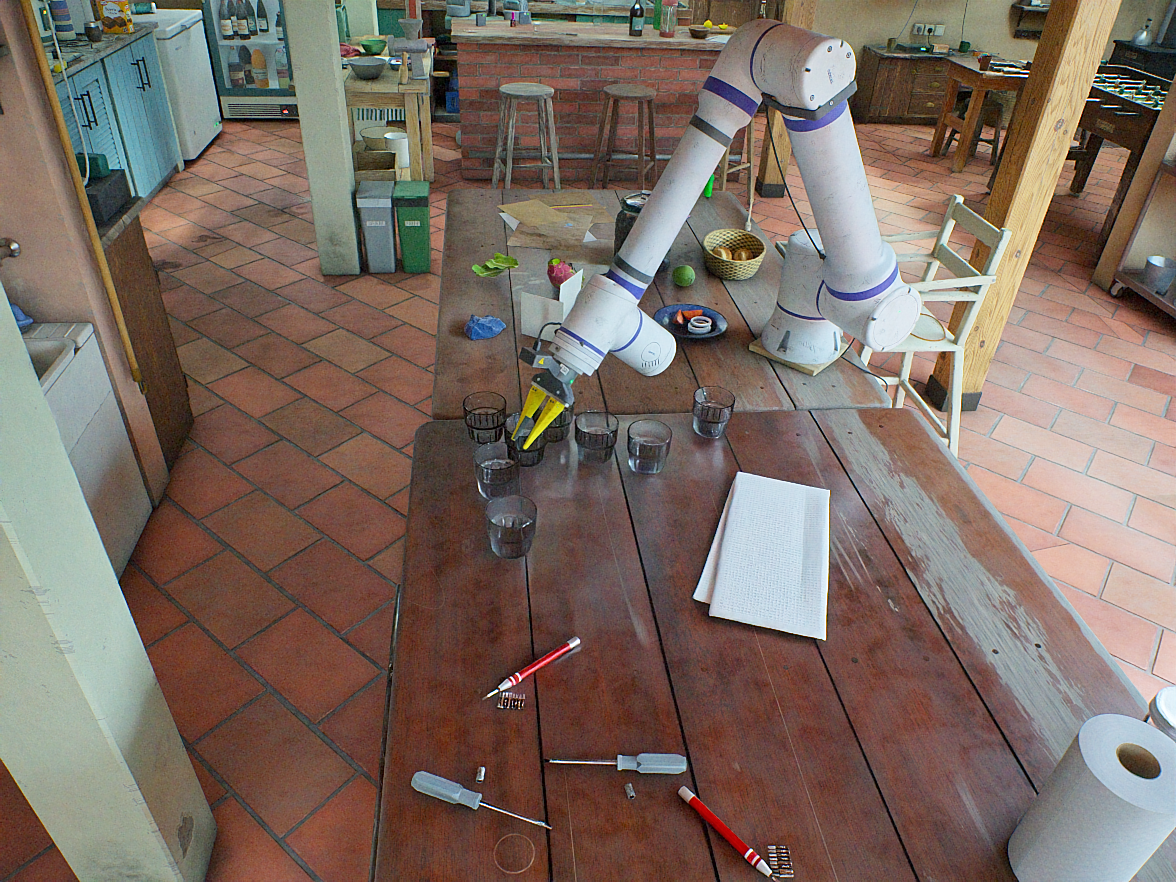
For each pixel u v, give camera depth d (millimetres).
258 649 2221
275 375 3367
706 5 6913
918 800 1088
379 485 2820
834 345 2068
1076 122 2732
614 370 2002
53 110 2016
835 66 1384
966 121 6021
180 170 5363
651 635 1303
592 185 5130
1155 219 4261
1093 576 2612
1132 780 866
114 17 4552
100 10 4534
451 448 1685
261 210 4873
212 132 5861
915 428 1829
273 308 3851
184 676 2136
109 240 2375
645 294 2361
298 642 2247
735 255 2534
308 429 3068
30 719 1266
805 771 1116
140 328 2604
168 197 4988
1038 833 963
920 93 7170
